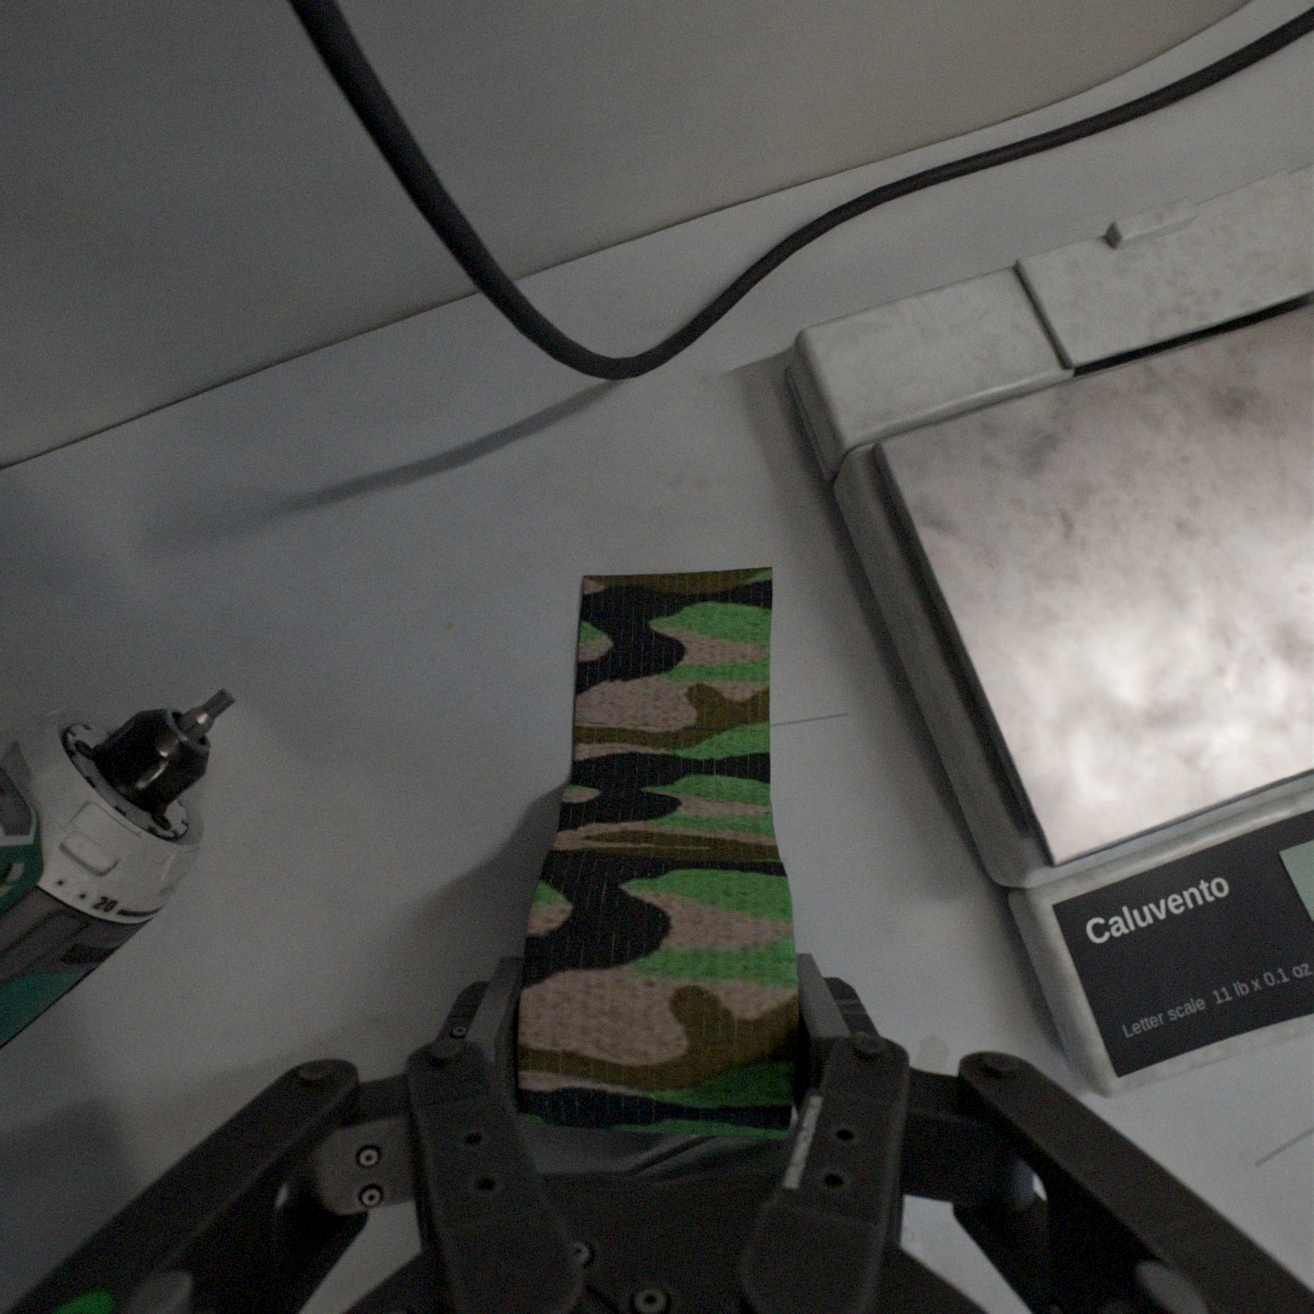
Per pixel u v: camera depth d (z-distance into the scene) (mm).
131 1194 189
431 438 225
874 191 230
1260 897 176
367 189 190
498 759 206
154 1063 195
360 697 211
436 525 220
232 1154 103
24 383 207
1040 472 182
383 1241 185
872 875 197
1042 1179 103
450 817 204
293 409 228
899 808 200
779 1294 72
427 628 214
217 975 198
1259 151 232
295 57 157
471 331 231
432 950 197
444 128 182
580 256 237
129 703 213
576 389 226
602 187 216
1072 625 175
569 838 181
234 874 203
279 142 171
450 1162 95
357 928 199
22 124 156
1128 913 176
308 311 220
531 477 221
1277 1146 182
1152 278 197
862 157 237
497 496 221
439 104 176
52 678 215
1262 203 199
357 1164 119
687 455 221
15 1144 192
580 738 205
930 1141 120
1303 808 179
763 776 202
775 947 147
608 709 207
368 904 200
